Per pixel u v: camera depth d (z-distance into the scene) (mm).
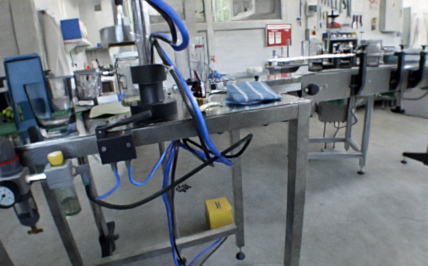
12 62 500
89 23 5502
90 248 1352
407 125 2865
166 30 2715
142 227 1508
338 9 3454
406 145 2305
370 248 1167
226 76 2896
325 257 1158
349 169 1973
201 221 1519
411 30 5190
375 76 1265
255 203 1652
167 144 2944
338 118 2148
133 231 1477
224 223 1381
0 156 366
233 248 1283
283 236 1332
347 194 1643
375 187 1681
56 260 1266
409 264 1029
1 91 733
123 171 2316
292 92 1195
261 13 3314
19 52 2454
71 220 1620
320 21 3424
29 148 411
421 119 3044
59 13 3605
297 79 1048
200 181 2006
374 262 1081
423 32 4990
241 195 1093
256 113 529
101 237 1170
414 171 1818
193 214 1594
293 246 693
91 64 5584
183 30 374
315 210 1519
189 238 1097
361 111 3640
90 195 442
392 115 3318
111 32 563
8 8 2302
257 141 2782
